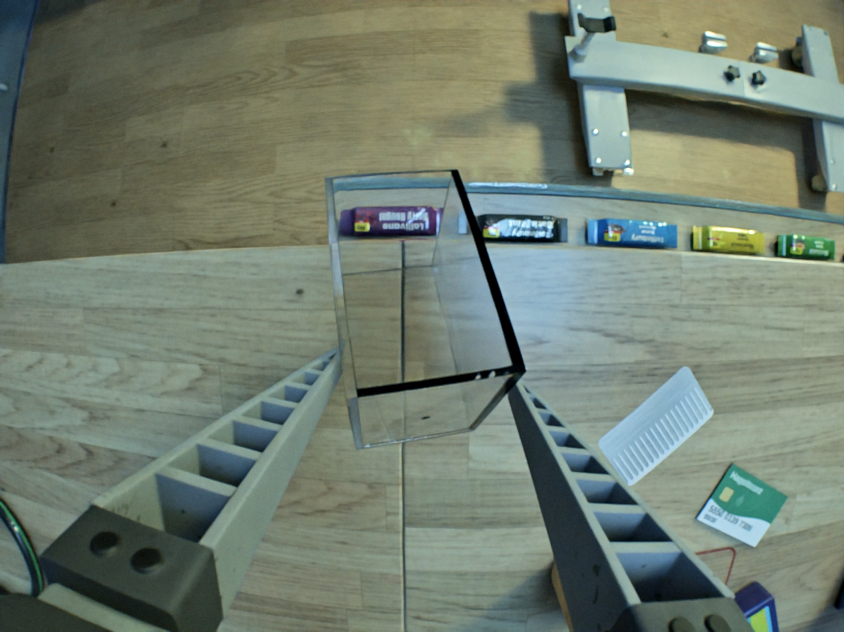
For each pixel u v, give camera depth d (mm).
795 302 258
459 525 284
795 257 447
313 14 1158
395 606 292
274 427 88
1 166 1266
